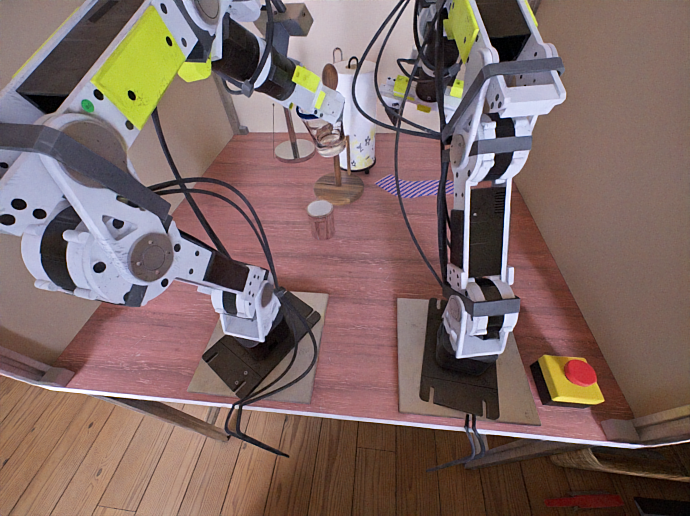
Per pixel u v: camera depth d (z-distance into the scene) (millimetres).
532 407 457
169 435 1206
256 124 1169
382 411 472
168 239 244
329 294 632
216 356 524
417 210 814
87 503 1068
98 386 517
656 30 448
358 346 549
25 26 482
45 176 161
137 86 200
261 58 335
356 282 651
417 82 520
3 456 1179
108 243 195
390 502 1036
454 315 420
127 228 213
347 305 611
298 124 1152
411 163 984
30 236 199
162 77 218
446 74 459
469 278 407
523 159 329
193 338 573
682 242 395
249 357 520
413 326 560
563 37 679
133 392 508
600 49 561
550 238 691
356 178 896
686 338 384
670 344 404
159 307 627
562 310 584
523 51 314
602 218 536
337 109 390
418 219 788
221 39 298
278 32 363
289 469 1112
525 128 322
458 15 331
